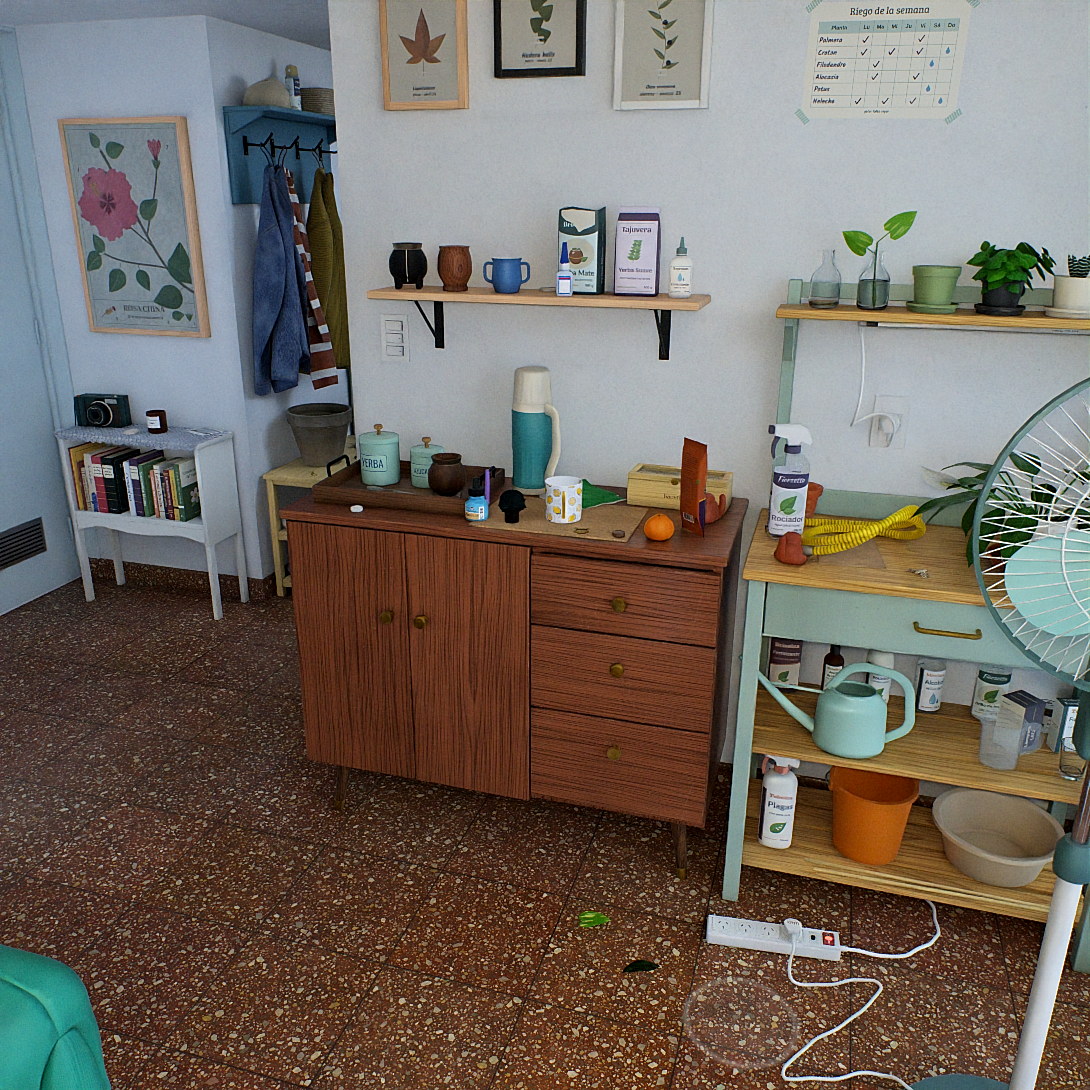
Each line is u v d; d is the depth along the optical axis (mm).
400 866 2241
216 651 3301
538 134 2130
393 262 2176
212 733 2794
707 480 2109
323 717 2297
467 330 2327
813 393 2136
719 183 2053
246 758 2670
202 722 2853
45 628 3470
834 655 2212
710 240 2095
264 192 3268
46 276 3521
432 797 2501
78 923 2059
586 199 2145
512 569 2016
